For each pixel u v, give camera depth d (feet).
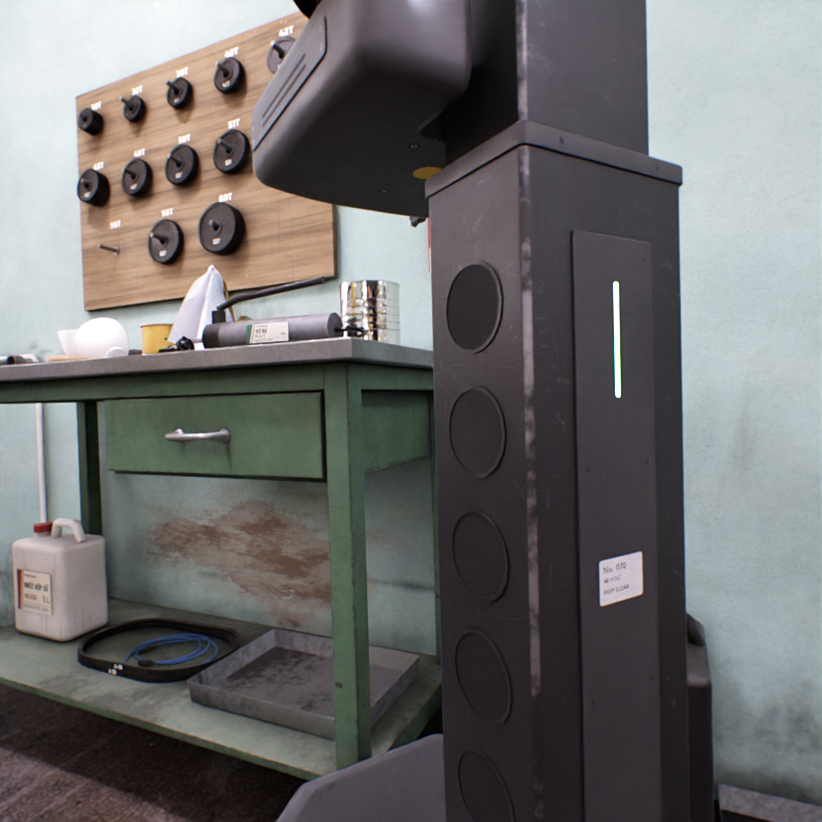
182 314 3.741
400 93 1.324
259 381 2.839
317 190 1.918
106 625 4.707
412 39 1.235
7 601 6.292
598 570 1.320
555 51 1.322
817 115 3.041
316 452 2.699
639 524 1.392
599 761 1.325
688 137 3.304
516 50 1.283
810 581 3.121
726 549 3.289
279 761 2.861
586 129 1.374
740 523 3.255
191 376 3.032
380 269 4.187
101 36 5.366
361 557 2.695
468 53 1.313
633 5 1.458
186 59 4.838
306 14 1.437
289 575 4.631
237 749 2.973
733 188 3.216
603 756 1.331
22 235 5.971
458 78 1.311
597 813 1.322
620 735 1.361
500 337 1.291
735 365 3.240
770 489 3.187
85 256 5.464
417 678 3.670
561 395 1.267
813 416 3.091
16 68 5.924
